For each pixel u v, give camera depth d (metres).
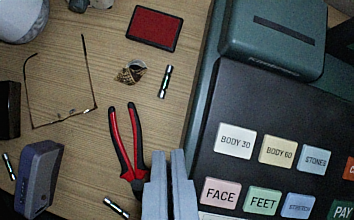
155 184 0.165
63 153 0.385
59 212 0.385
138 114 0.389
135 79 0.365
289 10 0.230
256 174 0.268
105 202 0.375
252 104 0.258
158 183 0.166
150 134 0.390
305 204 0.268
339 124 0.261
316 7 0.231
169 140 0.391
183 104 0.392
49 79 0.383
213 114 0.259
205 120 0.263
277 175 0.269
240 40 0.228
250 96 0.257
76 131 0.385
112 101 0.387
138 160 0.376
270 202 0.266
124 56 0.388
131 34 0.374
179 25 0.379
